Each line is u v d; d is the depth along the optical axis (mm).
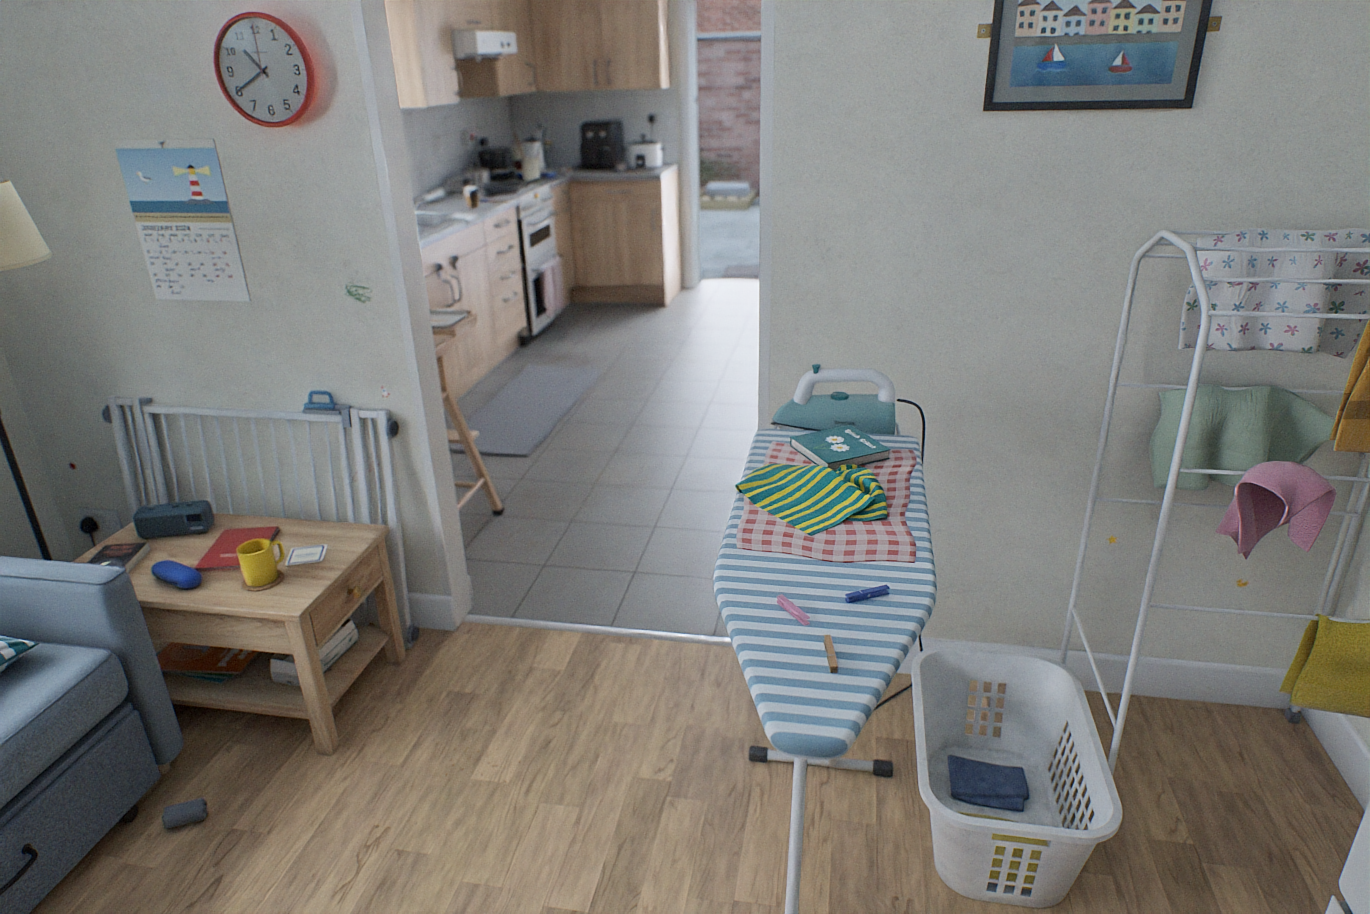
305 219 2383
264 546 2297
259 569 2242
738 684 2575
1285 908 1872
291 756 2354
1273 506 1736
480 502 3662
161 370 2666
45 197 2501
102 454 2838
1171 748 2300
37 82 2366
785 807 2154
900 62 1971
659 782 2238
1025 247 2079
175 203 2429
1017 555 2398
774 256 2194
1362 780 2114
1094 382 2175
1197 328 1854
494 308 4989
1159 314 2084
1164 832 2058
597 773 2271
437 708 2513
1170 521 2281
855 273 2175
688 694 2540
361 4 2134
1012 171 2018
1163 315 2083
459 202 5032
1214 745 2306
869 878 1965
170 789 2258
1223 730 2355
